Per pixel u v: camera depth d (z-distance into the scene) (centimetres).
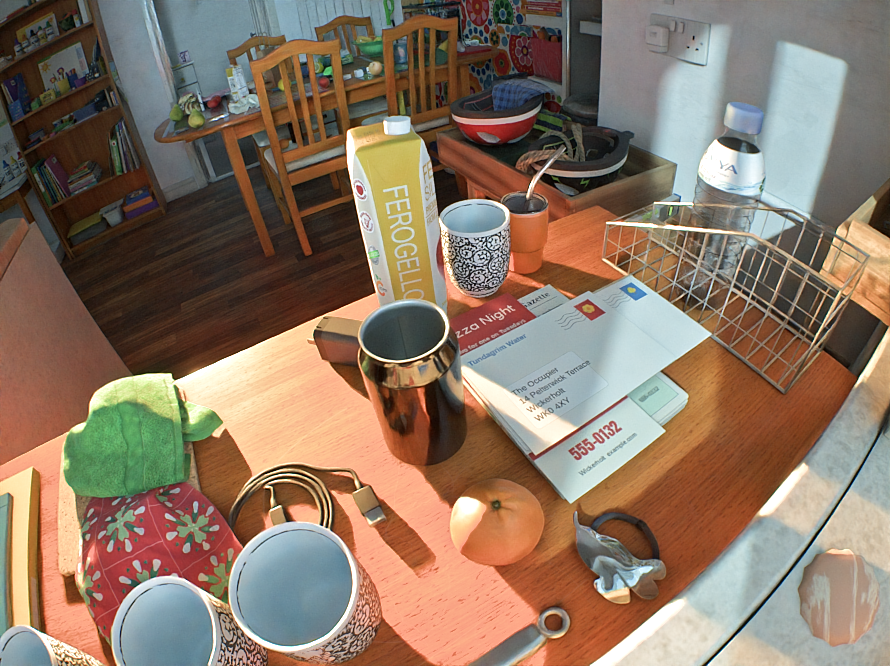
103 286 226.8
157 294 211.8
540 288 48.2
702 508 28.1
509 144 109.4
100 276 236.6
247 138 400.6
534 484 31.6
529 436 32.6
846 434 20.7
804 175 64.0
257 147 267.6
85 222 266.9
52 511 31.0
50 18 184.4
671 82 81.2
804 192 65.4
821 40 49.1
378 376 26.9
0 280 69.3
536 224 45.2
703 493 28.9
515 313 43.6
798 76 56.4
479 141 103.9
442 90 327.0
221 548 28.6
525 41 224.7
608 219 57.7
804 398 33.3
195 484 33.0
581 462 31.1
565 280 48.8
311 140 192.4
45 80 205.7
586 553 26.4
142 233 272.3
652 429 32.3
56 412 77.2
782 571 16.3
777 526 18.0
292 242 232.6
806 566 16.0
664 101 85.2
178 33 358.3
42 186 226.0
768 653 13.5
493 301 45.3
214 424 37.3
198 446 36.4
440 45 204.2
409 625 24.8
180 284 215.9
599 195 80.3
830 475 19.2
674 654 14.8
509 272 50.8
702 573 17.5
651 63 83.1
